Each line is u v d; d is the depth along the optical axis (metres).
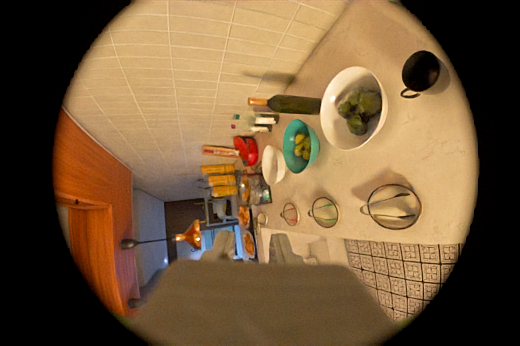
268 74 0.902
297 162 0.882
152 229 3.815
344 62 0.627
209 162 2.231
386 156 0.512
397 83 0.459
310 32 0.685
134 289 1.614
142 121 1.118
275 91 1.049
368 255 1.597
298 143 0.835
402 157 0.467
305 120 0.881
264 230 1.597
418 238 0.429
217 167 2.366
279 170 0.983
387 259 1.413
